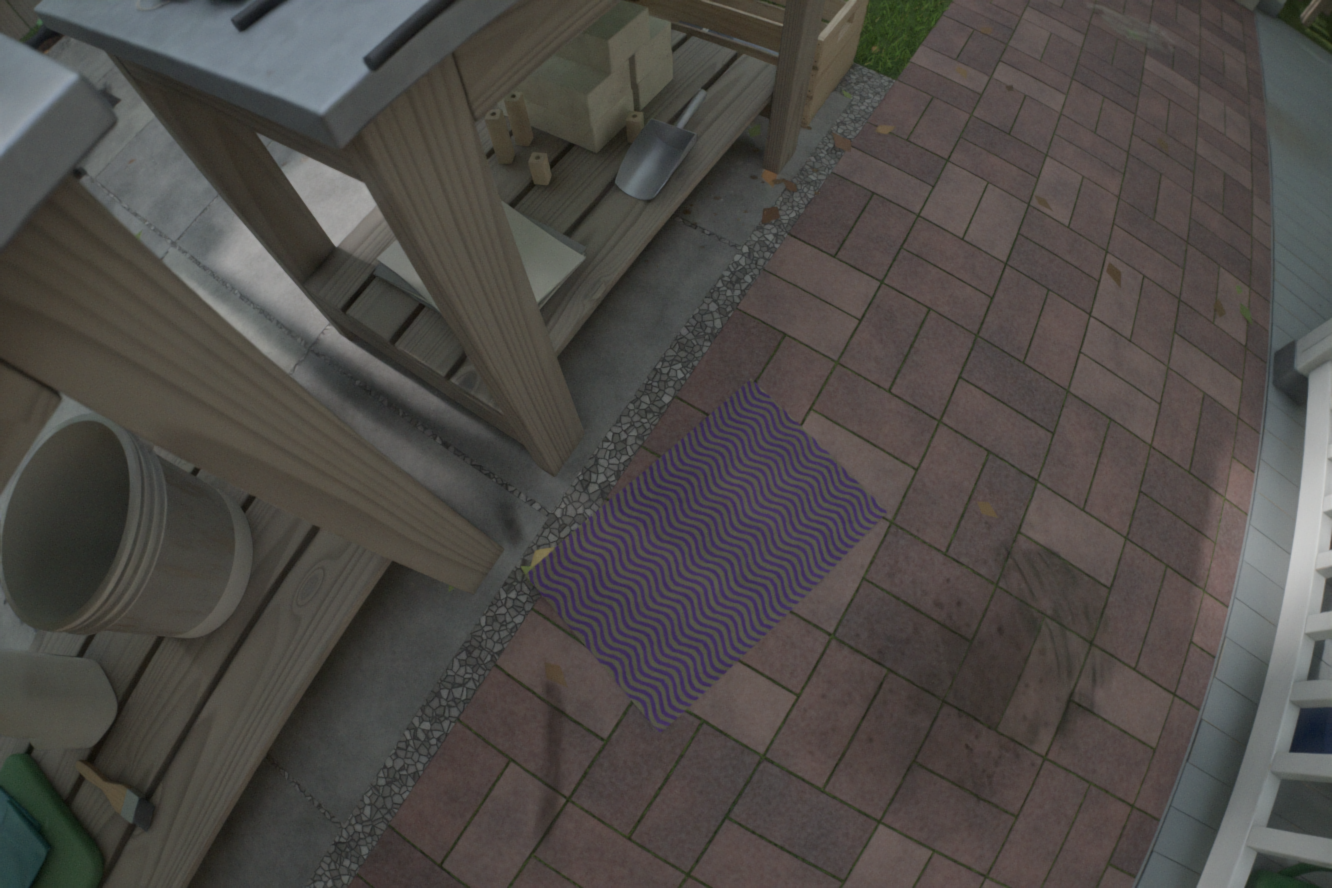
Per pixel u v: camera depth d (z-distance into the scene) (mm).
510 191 962
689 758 850
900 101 1313
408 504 629
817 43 1059
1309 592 757
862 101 1310
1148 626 896
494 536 966
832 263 1141
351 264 919
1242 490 974
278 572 709
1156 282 1141
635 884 786
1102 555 940
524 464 1007
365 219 952
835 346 1077
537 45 429
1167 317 1110
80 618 457
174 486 584
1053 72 1387
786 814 819
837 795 826
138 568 505
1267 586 908
